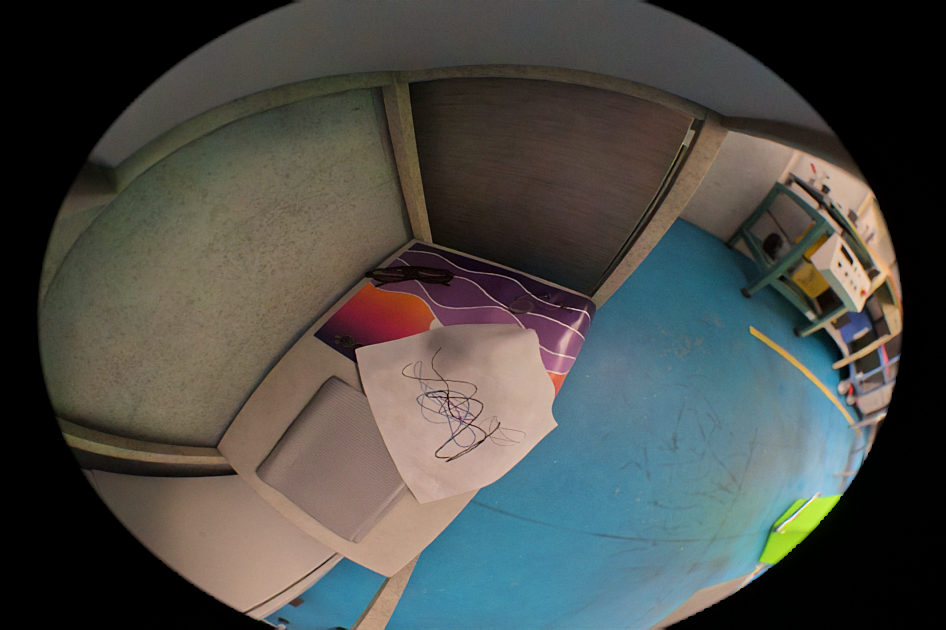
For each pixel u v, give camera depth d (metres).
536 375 0.346
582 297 0.447
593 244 0.407
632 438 0.467
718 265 0.856
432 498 0.255
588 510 0.366
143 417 0.121
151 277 0.126
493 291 0.459
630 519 0.329
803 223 0.449
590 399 0.536
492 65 0.134
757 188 0.570
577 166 0.283
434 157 0.375
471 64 0.129
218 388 0.273
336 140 0.244
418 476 0.270
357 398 0.335
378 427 0.310
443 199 0.476
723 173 0.665
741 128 0.052
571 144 0.252
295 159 0.218
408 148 0.320
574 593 0.178
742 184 0.629
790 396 0.429
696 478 0.362
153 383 0.149
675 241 0.935
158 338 0.155
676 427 0.468
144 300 0.125
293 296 0.367
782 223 0.588
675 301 0.712
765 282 0.608
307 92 0.121
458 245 0.605
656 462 0.419
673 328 0.648
